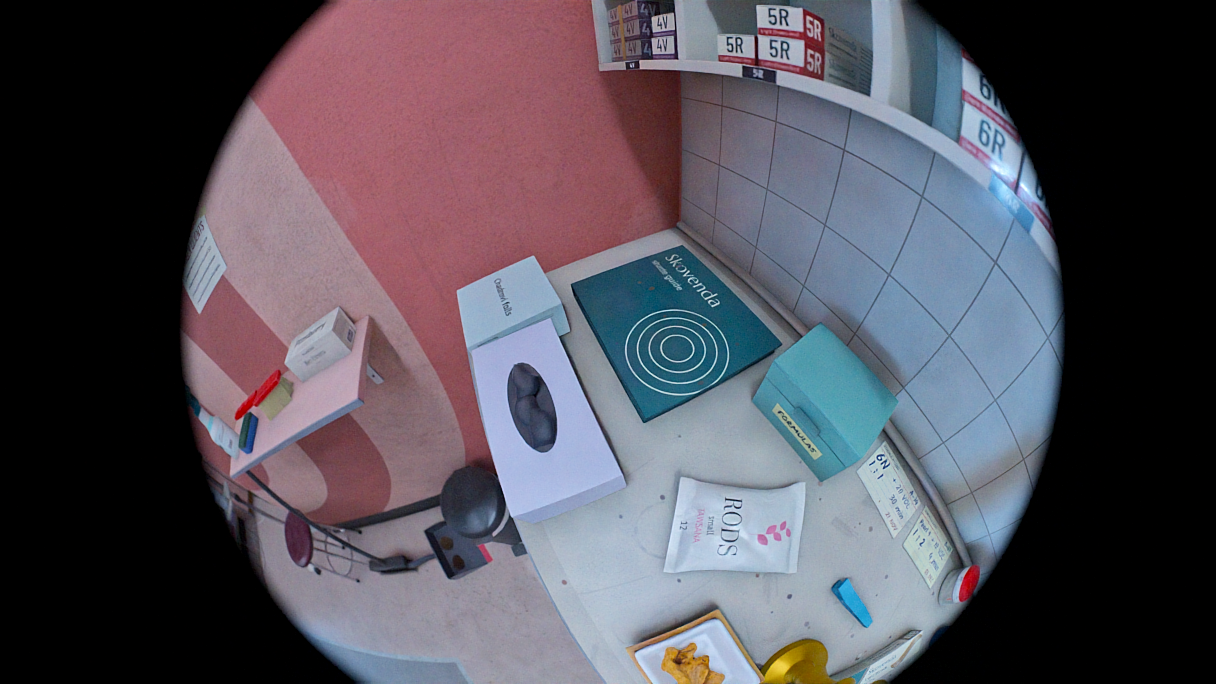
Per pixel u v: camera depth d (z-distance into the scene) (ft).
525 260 1.666
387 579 2.469
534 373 1.168
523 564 2.988
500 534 2.520
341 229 1.056
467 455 2.974
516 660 1.952
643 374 1.258
